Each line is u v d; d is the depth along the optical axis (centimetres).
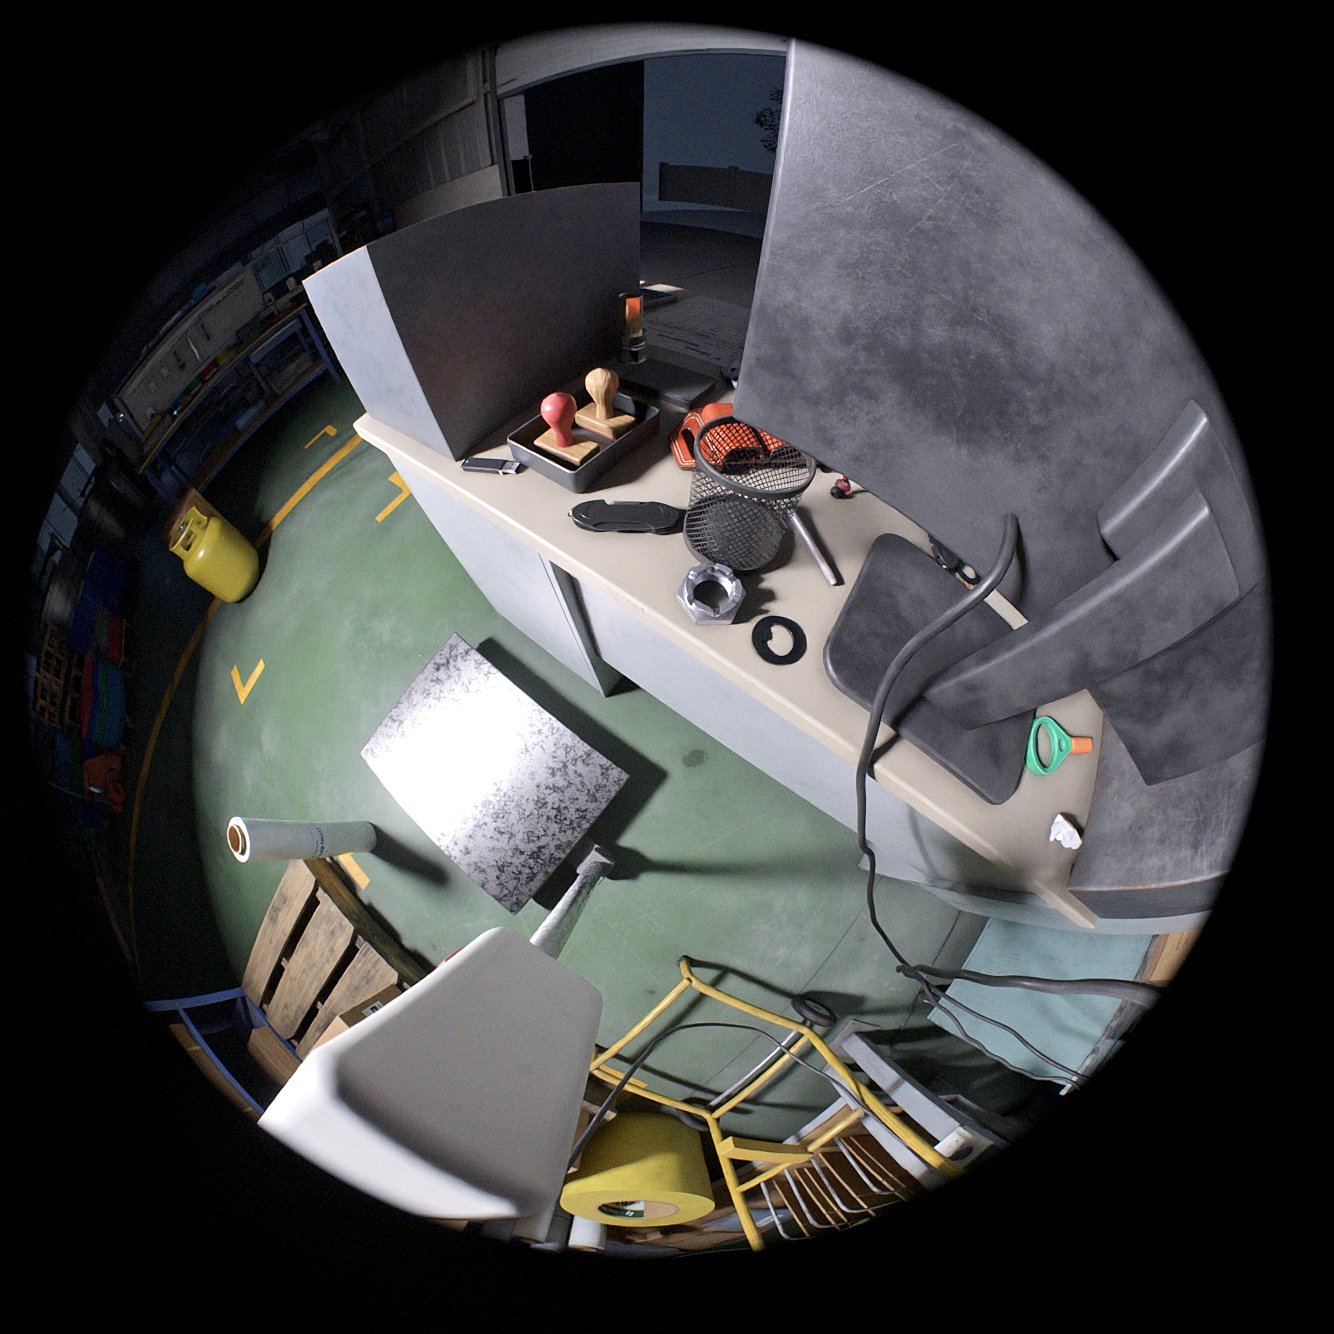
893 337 11.2
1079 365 5.1
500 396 34.2
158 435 67.0
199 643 104.5
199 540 76.8
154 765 75.3
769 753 53.8
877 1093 36.2
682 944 76.7
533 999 10.5
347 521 126.7
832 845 85.9
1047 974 27.3
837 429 17.5
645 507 30.8
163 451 101.4
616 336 38.3
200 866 63.6
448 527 60.4
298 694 98.4
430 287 18.7
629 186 21.1
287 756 89.9
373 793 88.5
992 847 20.9
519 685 102.1
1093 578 9.8
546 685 102.3
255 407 148.6
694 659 42.5
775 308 13.5
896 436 15.3
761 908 80.1
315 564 118.9
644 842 87.3
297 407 181.2
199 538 76.5
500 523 33.9
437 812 78.3
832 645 26.3
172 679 95.7
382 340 21.7
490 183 135.6
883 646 26.3
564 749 85.3
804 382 16.3
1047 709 25.3
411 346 21.9
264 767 87.3
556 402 27.7
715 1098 52.9
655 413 34.4
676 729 98.3
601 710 99.9
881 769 24.2
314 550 121.7
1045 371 6.8
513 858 75.3
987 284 5.8
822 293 11.4
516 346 30.8
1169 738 7.8
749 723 48.4
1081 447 7.6
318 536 124.6
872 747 22.8
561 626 63.4
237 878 67.6
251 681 99.0
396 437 38.0
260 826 43.9
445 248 16.5
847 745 25.0
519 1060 6.5
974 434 12.0
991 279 5.5
